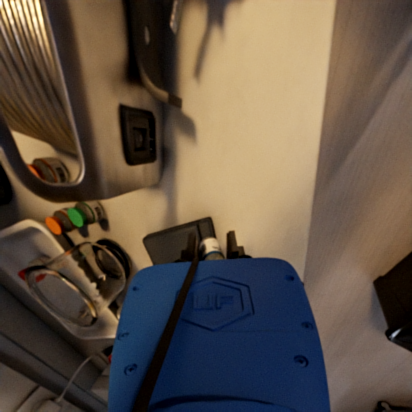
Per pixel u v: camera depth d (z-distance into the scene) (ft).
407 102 1.967
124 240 0.885
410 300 2.605
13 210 0.877
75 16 0.291
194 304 0.284
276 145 0.573
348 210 2.699
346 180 2.478
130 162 0.486
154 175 0.616
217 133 0.577
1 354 1.321
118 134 0.433
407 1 1.609
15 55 0.345
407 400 5.754
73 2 0.283
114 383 0.231
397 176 2.367
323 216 2.803
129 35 0.385
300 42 0.445
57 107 0.399
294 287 0.305
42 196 0.365
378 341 4.313
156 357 0.202
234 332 0.249
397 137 2.145
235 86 0.508
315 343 0.245
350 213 2.720
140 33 0.390
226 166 0.629
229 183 0.660
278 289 0.300
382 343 4.334
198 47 0.475
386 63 1.831
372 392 5.782
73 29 0.294
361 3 1.649
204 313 0.277
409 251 2.928
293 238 0.750
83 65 0.322
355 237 2.923
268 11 0.425
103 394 1.663
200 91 0.525
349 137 2.209
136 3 0.362
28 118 0.433
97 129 0.381
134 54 0.402
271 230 0.743
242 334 0.247
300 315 0.270
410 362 4.603
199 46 0.473
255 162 0.609
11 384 1.254
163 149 0.619
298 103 0.509
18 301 1.359
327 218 2.812
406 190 2.444
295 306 0.280
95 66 0.341
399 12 1.647
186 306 0.288
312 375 0.220
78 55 0.312
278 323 0.259
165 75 0.516
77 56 0.311
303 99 0.503
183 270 0.340
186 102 0.544
